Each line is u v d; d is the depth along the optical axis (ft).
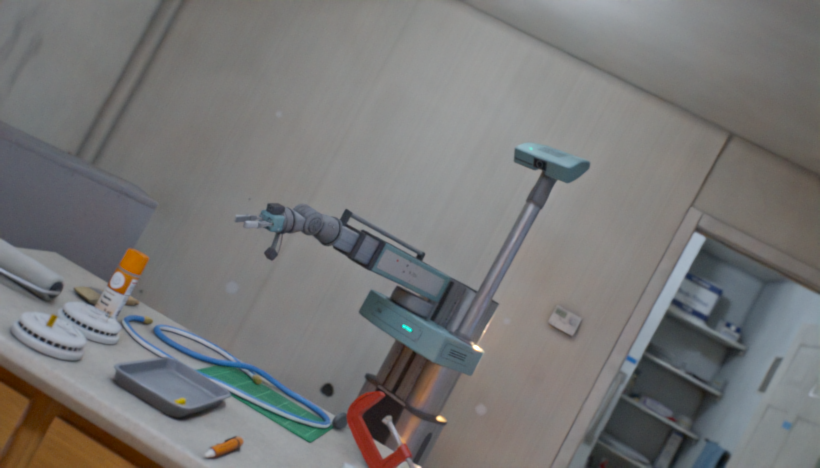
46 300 5.494
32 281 5.447
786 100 9.235
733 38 8.454
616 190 11.286
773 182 11.084
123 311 6.293
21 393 4.425
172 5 12.141
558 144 11.441
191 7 12.302
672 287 17.657
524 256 11.361
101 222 8.878
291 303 11.713
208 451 4.295
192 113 12.153
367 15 11.953
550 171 8.151
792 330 16.441
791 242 10.987
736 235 11.043
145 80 12.289
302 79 11.991
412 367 8.818
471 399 11.278
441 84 11.726
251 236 11.876
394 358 8.951
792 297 17.511
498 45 11.672
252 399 5.649
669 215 11.170
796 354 13.693
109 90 12.052
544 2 10.175
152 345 5.636
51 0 9.816
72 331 4.736
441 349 7.901
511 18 11.355
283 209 6.605
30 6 9.547
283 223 6.604
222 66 12.160
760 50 8.397
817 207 10.986
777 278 18.857
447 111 11.680
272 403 5.938
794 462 11.729
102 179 8.760
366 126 11.809
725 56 8.964
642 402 19.571
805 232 10.977
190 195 12.045
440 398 8.819
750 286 20.015
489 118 11.595
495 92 11.617
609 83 11.429
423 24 11.837
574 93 11.477
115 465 4.304
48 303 5.480
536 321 11.262
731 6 7.838
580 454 17.588
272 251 6.698
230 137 12.048
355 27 11.960
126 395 4.574
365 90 11.858
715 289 19.126
